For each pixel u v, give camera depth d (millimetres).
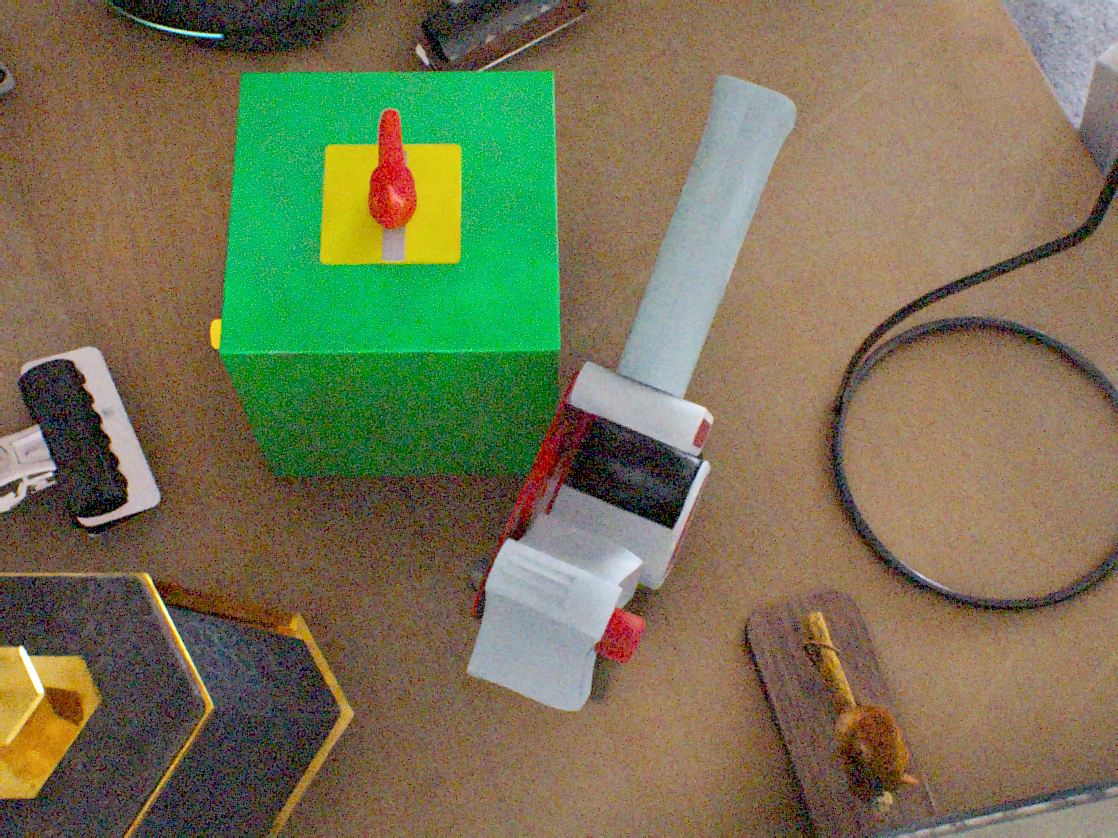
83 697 410
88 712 409
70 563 560
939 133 645
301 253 489
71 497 548
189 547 563
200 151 634
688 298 470
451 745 535
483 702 541
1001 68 659
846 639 549
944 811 529
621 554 489
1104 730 541
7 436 556
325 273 486
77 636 418
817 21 668
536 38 646
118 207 622
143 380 590
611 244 619
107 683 413
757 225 624
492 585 451
